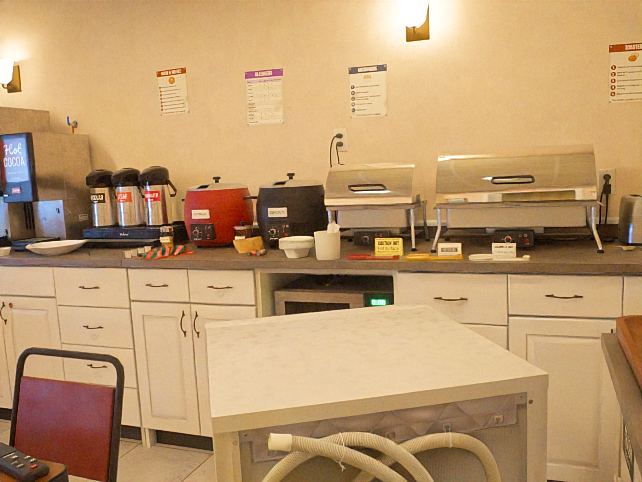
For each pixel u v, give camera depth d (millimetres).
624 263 1916
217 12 3059
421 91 2750
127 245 3007
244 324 1532
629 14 2410
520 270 2028
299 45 2927
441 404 1040
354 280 2654
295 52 2940
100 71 3363
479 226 2314
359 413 1002
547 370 2069
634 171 2482
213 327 1517
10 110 3208
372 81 2821
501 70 2615
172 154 3267
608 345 1129
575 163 2161
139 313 2659
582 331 2011
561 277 2012
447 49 2684
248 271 2435
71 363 2845
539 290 2043
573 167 2156
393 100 2801
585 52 2487
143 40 3237
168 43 3184
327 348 1289
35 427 1457
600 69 2476
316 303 2471
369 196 2449
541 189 2175
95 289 2731
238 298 2468
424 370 1120
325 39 2877
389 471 976
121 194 3132
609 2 2430
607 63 2463
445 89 2710
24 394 1484
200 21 3100
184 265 2505
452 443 1024
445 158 2371
